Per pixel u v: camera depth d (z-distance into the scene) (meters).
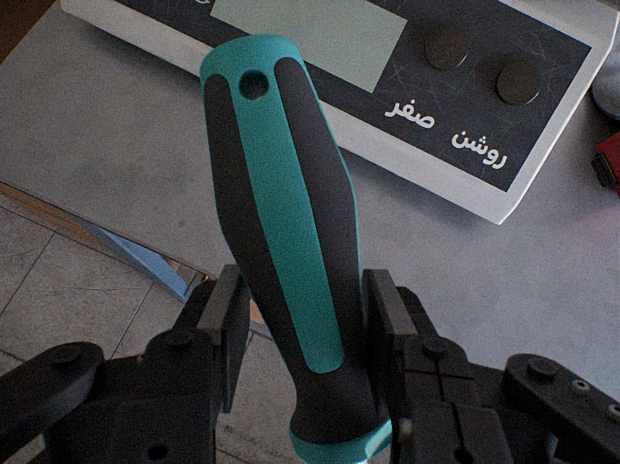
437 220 0.248
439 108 0.219
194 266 0.225
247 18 0.221
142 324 1.004
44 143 0.231
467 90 0.215
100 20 0.238
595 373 0.231
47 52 0.249
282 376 1.009
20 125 0.232
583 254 0.254
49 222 1.029
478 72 0.213
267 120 0.092
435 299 0.233
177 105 0.249
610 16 0.210
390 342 0.088
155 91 0.250
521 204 0.259
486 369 0.083
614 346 0.238
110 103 0.244
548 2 0.207
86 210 0.223
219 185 0.099
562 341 0.235
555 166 0.271
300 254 0.094
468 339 0.228
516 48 0.208
